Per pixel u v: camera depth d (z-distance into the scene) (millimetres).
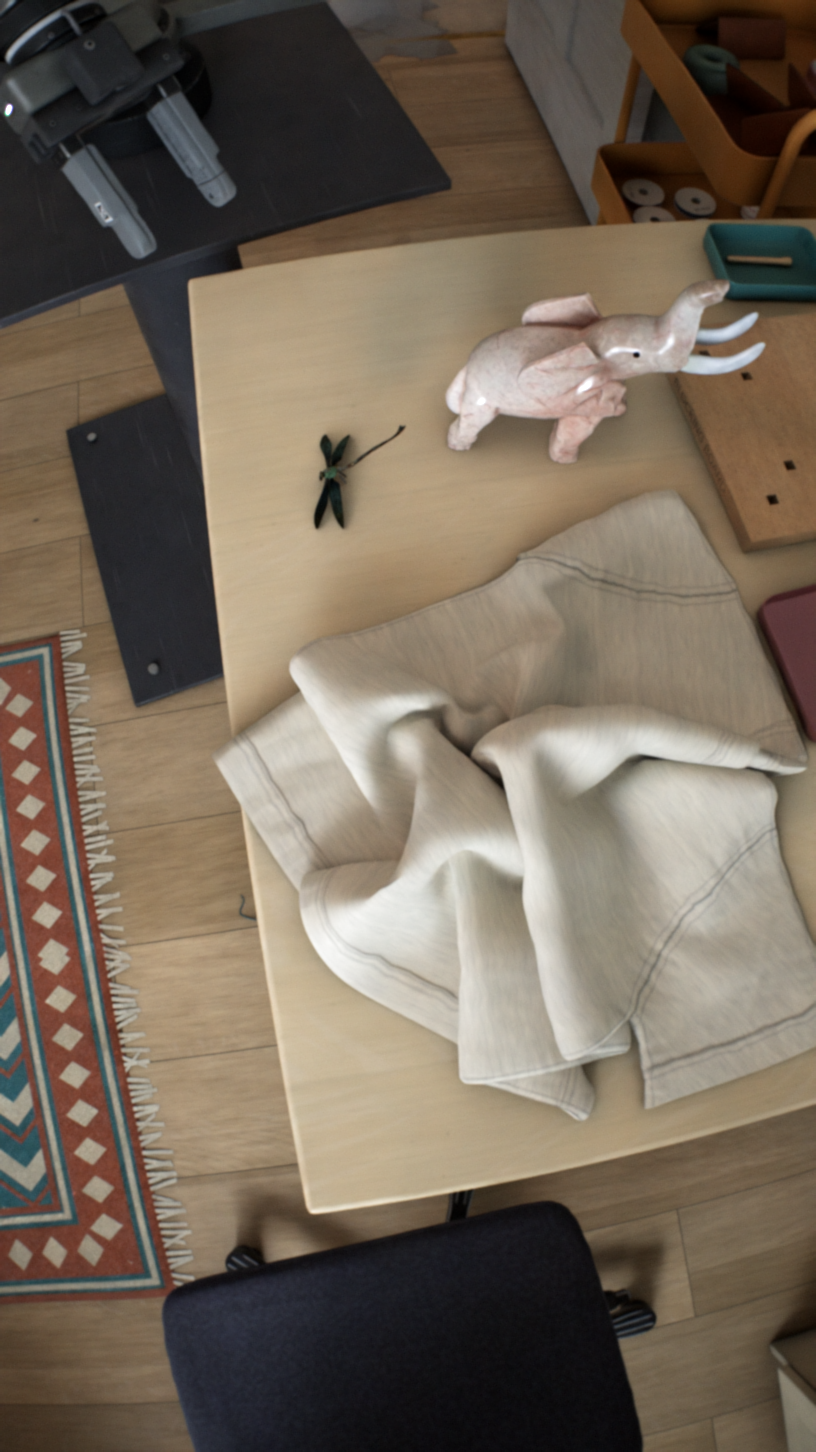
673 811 506
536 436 608
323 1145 476
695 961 496
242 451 607
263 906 516
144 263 696
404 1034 494
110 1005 1311
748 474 576
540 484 596
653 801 509
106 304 1723
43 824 1394
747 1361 1134
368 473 600
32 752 1429
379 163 729
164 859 1384
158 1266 1189
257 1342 767
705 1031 486
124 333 1697
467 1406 736
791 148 759
